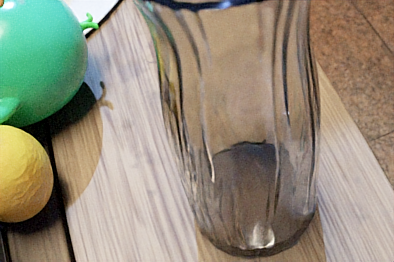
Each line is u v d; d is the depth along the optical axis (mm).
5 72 298
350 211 301
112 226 320
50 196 339
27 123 339
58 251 316
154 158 343
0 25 296
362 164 316
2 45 295
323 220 301
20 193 279
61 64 317
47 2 316
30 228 328
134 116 364
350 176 313
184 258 302
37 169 287
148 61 391
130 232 316
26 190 281
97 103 376
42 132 371
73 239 320
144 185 333
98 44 410
